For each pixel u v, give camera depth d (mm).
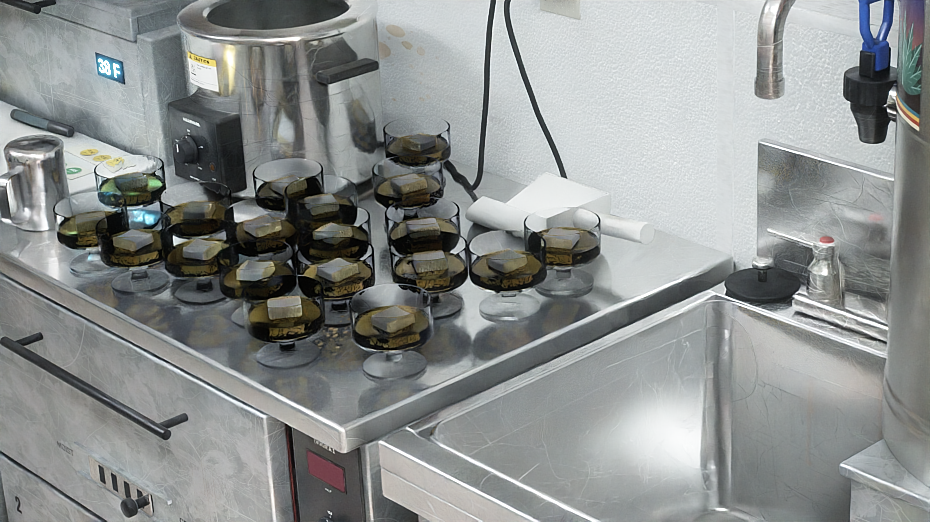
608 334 2102
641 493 2108
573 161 2394
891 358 1554
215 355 2031
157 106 2549
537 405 1956
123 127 2633
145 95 2564
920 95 1429
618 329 2112
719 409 2146
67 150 2643
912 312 1495
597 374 2006
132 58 2561
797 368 2048
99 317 2176
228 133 2357
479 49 2465
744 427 2135
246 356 2025
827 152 2083
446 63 2523
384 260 2242
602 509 2070
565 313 2084
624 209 2350
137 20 2538
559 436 1992
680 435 2128
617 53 2280
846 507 2055
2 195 2334
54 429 2352
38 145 2354
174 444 2131
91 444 2288
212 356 2029
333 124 2378
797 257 2120
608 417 2036
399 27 2575
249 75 2336
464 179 2452
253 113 2354
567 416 1992
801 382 2050
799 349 2038
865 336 1997
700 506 2186
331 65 2351
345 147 2399
